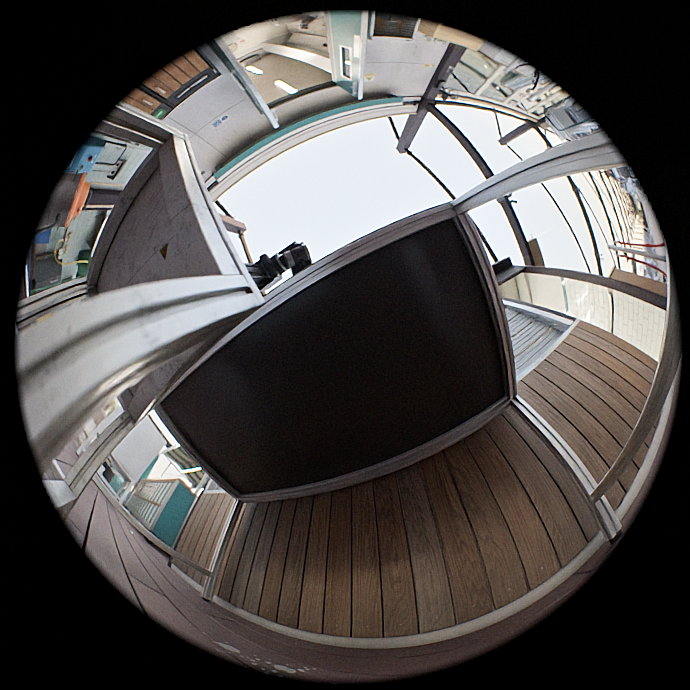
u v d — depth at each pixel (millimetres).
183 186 123
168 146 85
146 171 102
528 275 1799
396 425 656
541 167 95
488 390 619
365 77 728
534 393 614
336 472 735
